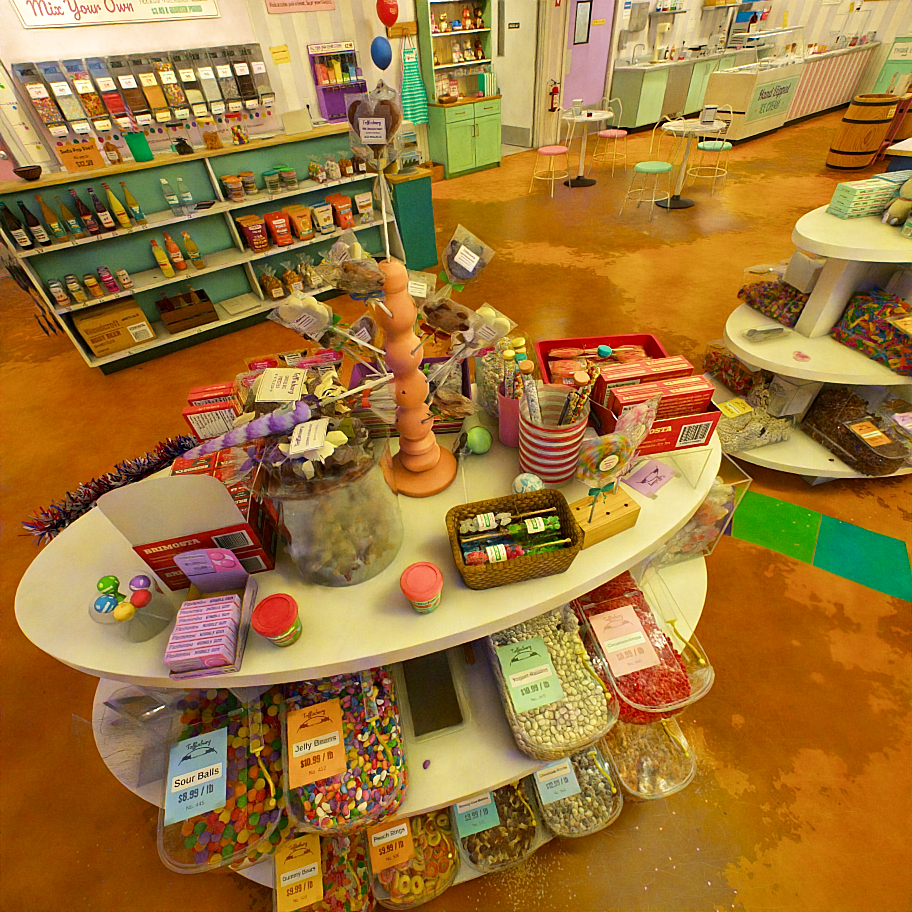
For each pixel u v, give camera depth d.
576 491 0.851
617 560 0.740
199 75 4.775
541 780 1.114
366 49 5.712
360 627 0.685
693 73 8.305
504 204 5.737
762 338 1.943
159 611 0.726
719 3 8.321
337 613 0.704
